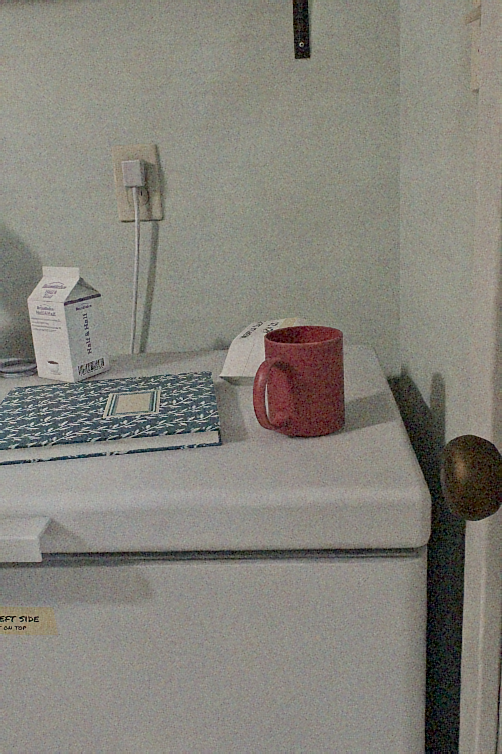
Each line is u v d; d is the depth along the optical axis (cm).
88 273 115.0
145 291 115.2
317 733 67.6
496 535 53.7
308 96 104.8
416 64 88.4
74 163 110.2
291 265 112.2
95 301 97.4
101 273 114.9
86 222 112.7
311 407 71.2
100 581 64.5
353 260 111.2
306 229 110.4
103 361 100.0
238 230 111.2
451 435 74.5
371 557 62.8
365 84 103.8
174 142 108.2
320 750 68.1
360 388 86.3
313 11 101.5
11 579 65.2
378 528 60.5
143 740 69.4
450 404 74.4
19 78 107.2
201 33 103.5
